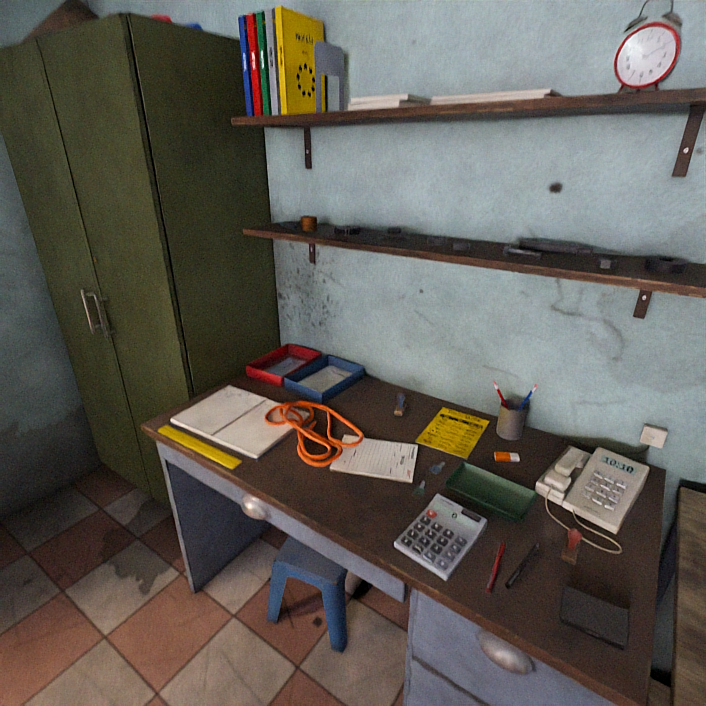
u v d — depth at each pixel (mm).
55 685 1352
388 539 922
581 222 1045
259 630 1506
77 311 1774
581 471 1083
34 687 1347
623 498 974
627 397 1120
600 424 1183
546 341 1189
